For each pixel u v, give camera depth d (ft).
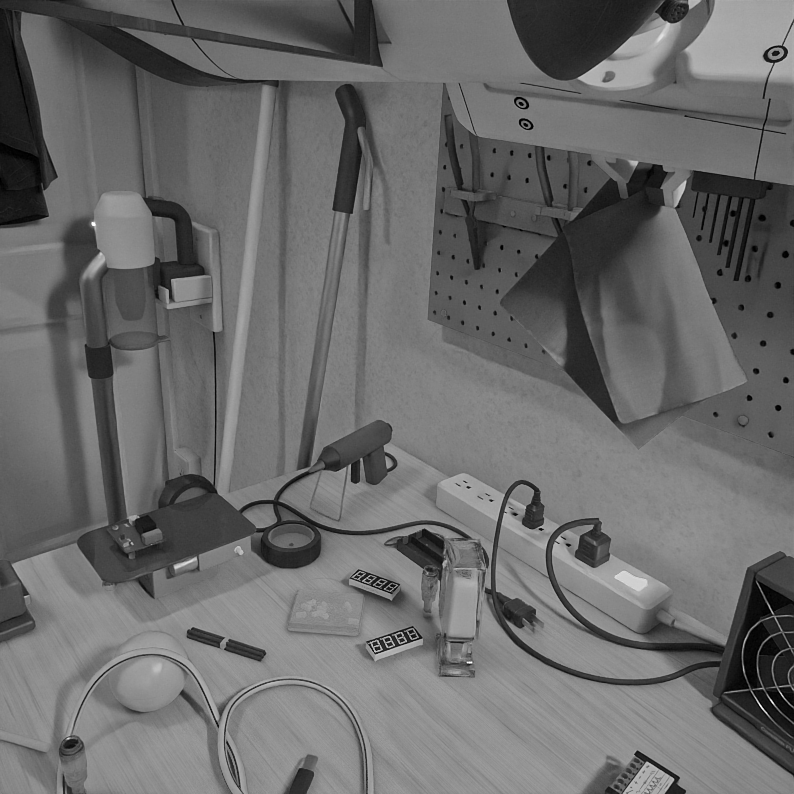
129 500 6.015
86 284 4.317
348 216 3.372
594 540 2.539
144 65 0.784
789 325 2.032
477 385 3.144
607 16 0.563
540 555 2.679
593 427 2.724
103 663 2.190
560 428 2.846
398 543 2.771
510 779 1.888
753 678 2.146
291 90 3.706
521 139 1.311
